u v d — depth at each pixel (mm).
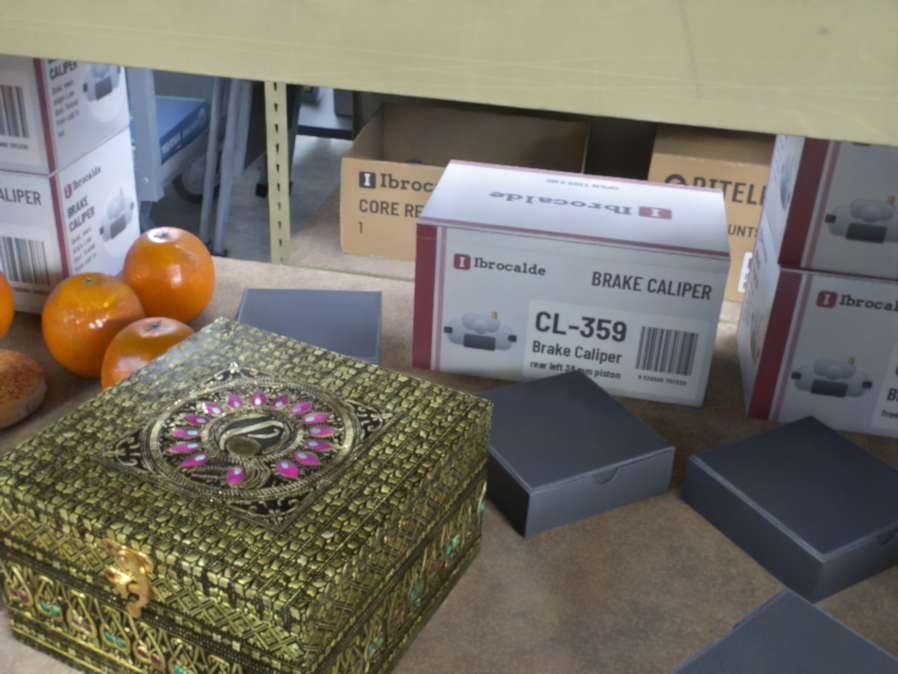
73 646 564
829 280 770
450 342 864
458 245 820
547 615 631
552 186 898
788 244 768
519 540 691
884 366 794
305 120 2634
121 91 968
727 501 695
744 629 576
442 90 307
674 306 810
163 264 878
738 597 653
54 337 802
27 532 535
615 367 846
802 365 807
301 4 304
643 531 706
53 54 327
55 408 802
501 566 668
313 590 470
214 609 488
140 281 881
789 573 658
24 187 873
